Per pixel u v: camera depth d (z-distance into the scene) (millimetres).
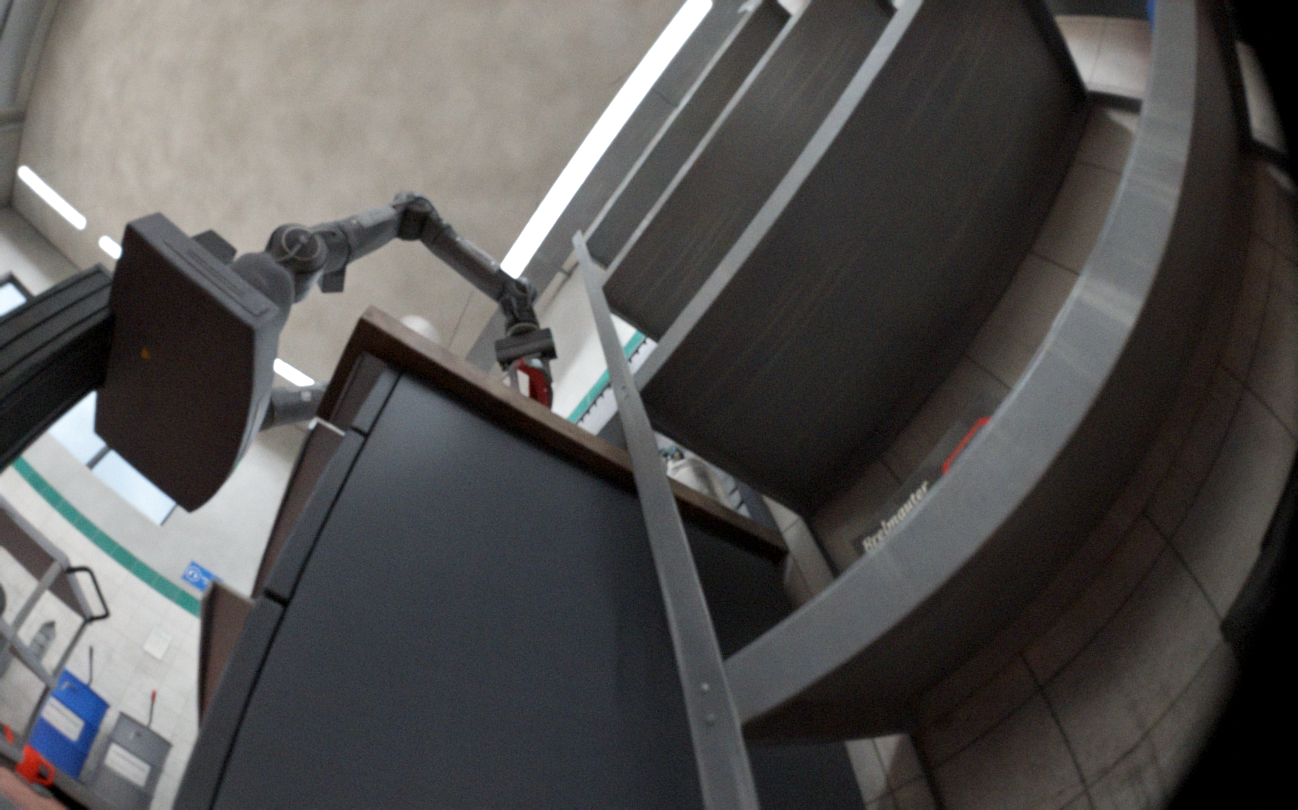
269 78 3088
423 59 3122
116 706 1476
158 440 600
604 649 328
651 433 451
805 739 225
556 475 494
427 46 3078
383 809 150
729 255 496
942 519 164
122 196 3387
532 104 3301
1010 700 222
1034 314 408
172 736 1609
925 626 231
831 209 470
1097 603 187
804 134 771
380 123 3325
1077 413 115
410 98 3252
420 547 315
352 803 145
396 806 155
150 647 1966
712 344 542
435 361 493
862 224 476
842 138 402
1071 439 115
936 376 534
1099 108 307
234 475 3567
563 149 3453
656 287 908
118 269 477
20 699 932
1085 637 181
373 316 486
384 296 3944
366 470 342
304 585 235
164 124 3142
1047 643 222
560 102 3295
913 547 171
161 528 2699
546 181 3559
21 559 831
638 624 372
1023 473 133
